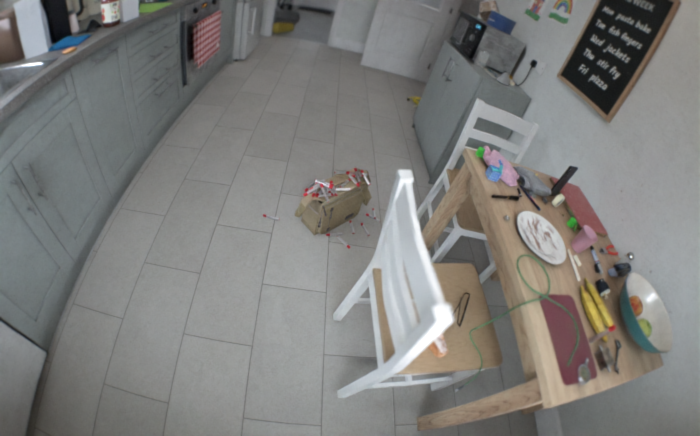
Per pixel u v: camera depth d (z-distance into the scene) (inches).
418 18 116.36
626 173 36.33
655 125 30.01
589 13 40.63
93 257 45.47
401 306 26.10
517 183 39.35
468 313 37.12
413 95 125.39
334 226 63.90
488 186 36.47
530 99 61.55
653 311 26.70
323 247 61.06
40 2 20.87
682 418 18.03
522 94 60.84
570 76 48.30
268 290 52.06
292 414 39.41
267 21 135.24
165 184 61.41
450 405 45.00
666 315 24.80
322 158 79.69
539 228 33.33
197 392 37.65
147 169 62.89
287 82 106.16
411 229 23.80
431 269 21.26
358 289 42.75
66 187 34.28
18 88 19.73
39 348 27.36
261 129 82.43
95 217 43.46
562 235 34.31
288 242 59.79
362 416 41.43
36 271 28.52
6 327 21.08
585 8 41.40
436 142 79.58
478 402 29.52
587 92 44.03
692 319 21.57
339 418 40.54
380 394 44.39
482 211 38.15
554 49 53.03
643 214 32.64
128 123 49.46
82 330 36.76
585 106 45.45
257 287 51.88
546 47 55.69
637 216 33.79
